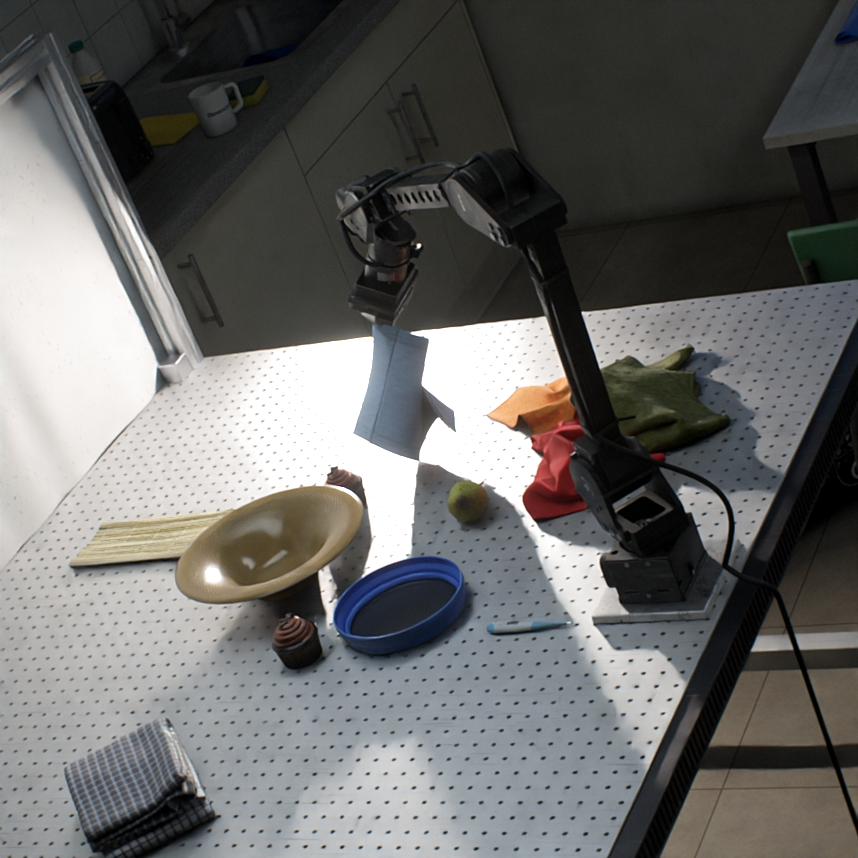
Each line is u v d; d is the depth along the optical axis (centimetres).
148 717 298.5
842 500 445.0
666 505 276.7
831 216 436.5
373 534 319.9
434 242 550.9
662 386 320.3
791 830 369.8
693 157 583.3
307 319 496.6
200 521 339.5
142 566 335.8
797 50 555.8
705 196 588.5
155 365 389.7
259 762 280.3
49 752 299.5
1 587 345.8
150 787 272.7
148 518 348.7
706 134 578.2
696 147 581.4
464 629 290.3
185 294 457.0
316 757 276.9
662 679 266.0
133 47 548.3
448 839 253.9
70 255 372.1
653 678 266.8
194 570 315.1
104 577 336.9
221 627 312.2
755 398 315.6
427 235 548.2
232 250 473.5
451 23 570.0
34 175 366.0
